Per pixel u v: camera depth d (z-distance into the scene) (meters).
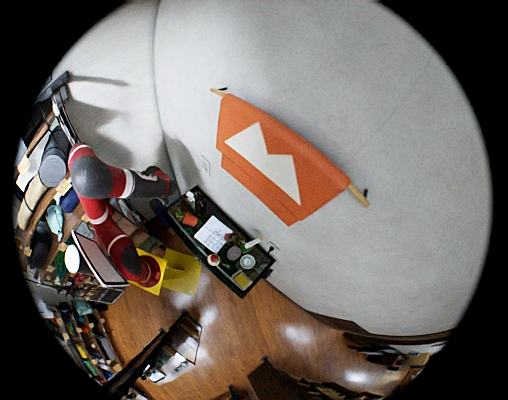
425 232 0.193
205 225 0.950
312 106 0.260
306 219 0.515
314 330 1.469
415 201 0.196
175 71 0.421
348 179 0.268
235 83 0.333
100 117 0.435
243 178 0.566
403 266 0.286
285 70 0.233
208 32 0.219
